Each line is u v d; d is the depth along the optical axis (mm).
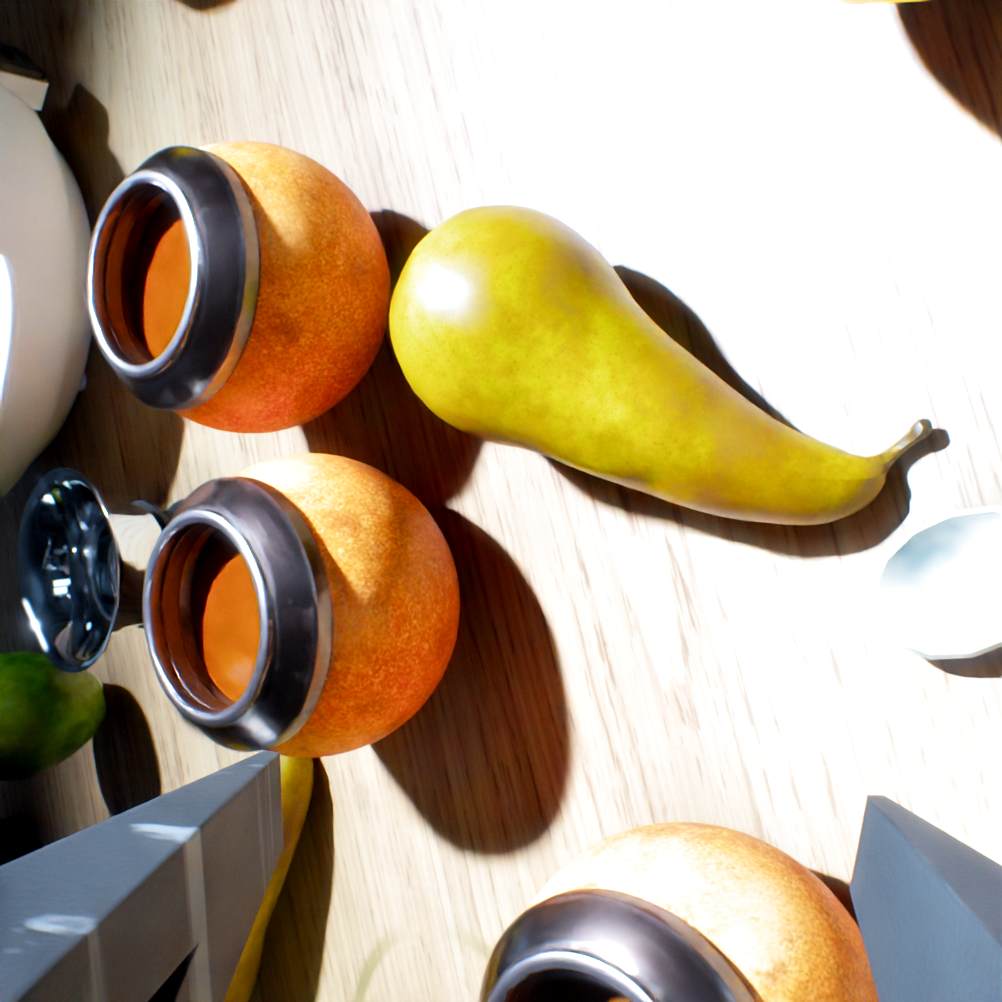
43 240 433
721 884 230
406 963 372
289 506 295
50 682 441
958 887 79
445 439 353
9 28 534
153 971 77
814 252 271
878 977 91
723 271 287
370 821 381
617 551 311
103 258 335
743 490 255
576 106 316
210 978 88
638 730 309
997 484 244
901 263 257
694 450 255
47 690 439
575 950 223
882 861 92
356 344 330
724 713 291
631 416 258
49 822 531
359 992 387
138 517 411
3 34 539
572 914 230
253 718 293
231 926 91
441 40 349
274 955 419
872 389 262
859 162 262
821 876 274
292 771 387
